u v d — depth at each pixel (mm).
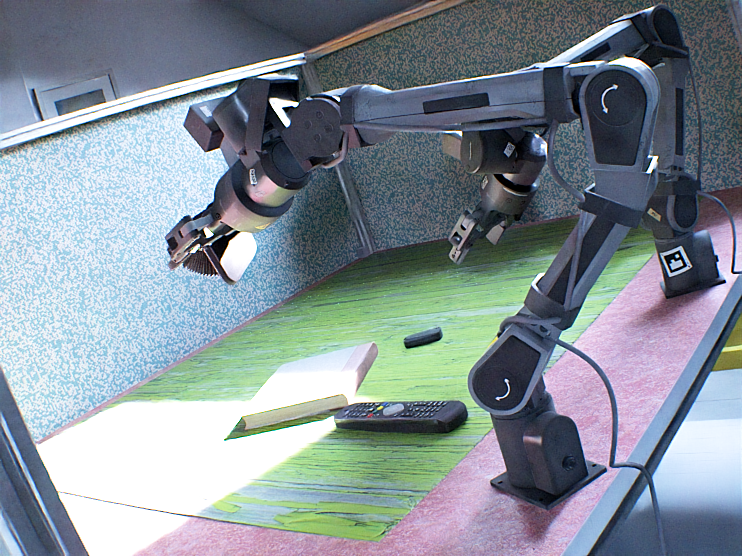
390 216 2353
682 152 1171
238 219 844
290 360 1552
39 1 2687
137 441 1356
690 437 1928
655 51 1134
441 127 695
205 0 3322
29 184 1619
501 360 742
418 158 2224
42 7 2697
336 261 2333
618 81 618
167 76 3134
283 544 847
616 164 642
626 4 1729
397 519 821
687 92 1725
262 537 877
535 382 738
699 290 1179
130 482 1168
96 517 1074
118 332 1759
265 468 1068
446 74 2076
